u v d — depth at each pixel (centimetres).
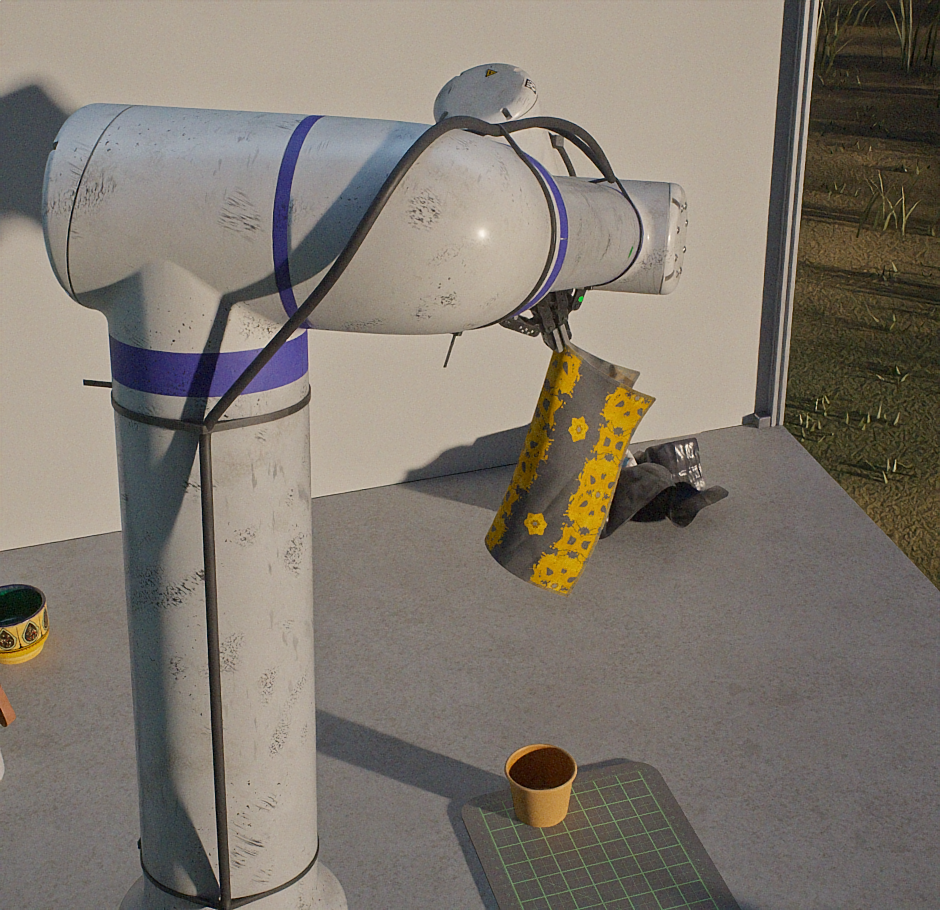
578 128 112.3
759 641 187.9
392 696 181.8
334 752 173.9
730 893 153.6
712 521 210.8
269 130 86.2
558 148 156.5
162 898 103.1
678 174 209.7
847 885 154.3
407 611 195.9
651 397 180.2
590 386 176.2
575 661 186.0
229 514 92.2
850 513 211.1
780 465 222.5
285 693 98.4
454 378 216.3
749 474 220.7
